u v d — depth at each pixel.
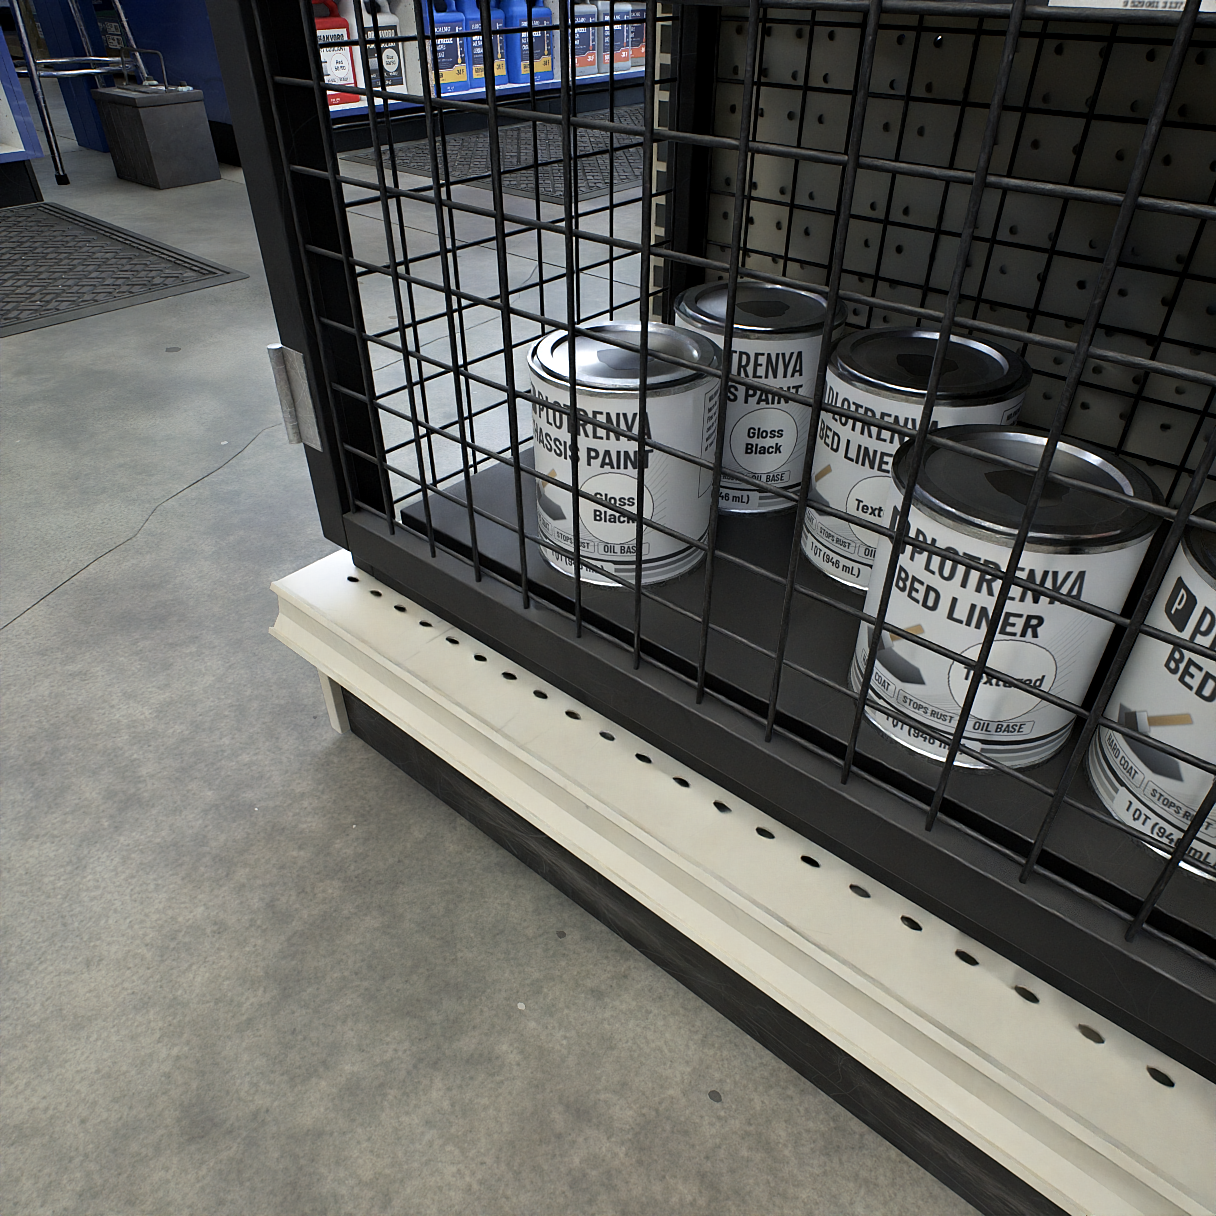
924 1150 0.441
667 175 0.708
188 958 0.546
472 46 2.845
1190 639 0.333
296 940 0.557
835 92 0.609
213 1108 0.476
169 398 1.222
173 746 0.691
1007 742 0.397
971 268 0.619
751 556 0.554
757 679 0.461
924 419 0.280
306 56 0.438
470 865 0.602
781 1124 0.470
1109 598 0.358
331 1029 0.511
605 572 0.425
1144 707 0.361
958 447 0.280
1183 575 0.338
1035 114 0.554
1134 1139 0.323
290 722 0.713
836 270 0.277
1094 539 0.343
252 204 0.465
